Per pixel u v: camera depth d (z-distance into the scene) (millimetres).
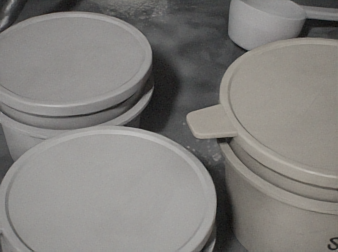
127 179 425
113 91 491
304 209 429
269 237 463
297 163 407
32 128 495
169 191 418
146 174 429
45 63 519
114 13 744
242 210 473
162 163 437
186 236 391
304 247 452
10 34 550
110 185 421
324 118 444
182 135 590
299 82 474
